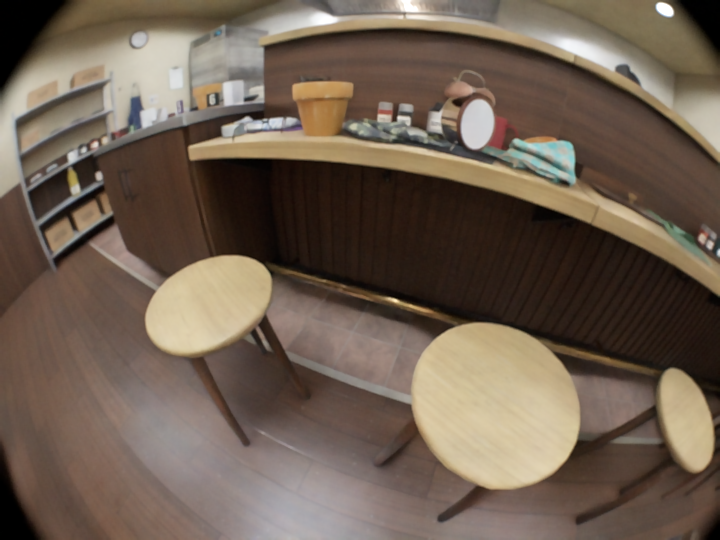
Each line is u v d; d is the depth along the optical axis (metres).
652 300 0.674
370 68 0.643
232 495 0.529
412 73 0.618
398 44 0.568
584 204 0.365
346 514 0.538
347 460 0.669
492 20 1.505
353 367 0.935
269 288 0.553
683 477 0.333
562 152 0.423
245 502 0.522
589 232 0.687
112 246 1.530
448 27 0.470
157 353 0.866
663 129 0.354
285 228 1.156
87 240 1.629
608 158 0.525
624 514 0.371
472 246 0.892
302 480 0.606
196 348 0.410
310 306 1.166
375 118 0.746
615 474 0.515
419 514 0.542
